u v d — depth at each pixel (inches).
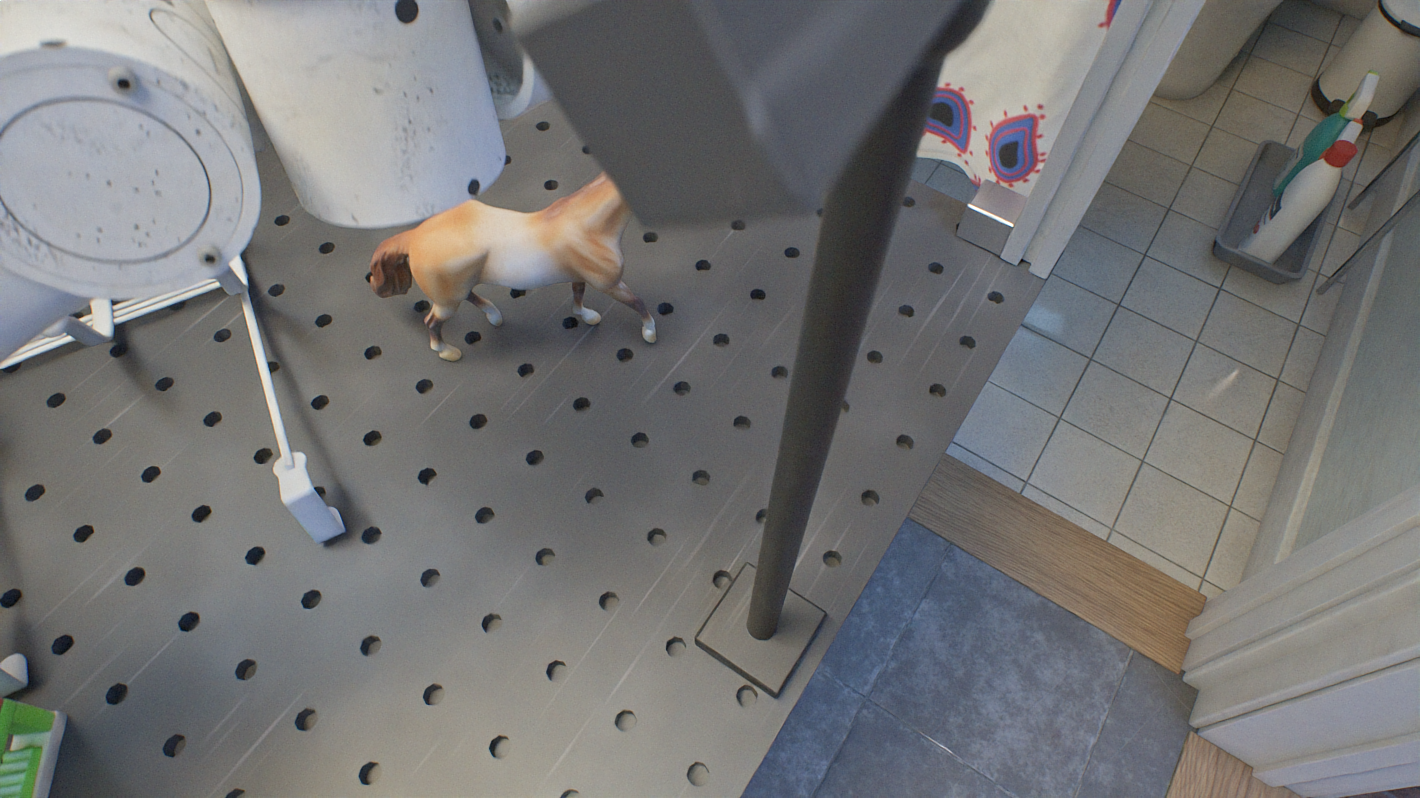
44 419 22.81
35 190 8.92
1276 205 60.21
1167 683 48.52
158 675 19.45
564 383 23.67
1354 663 35.38
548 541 21.27
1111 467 55.57
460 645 19.91
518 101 12.16
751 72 2.86
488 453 22.51
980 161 27.01
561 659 19.79
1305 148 64.54
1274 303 62.79
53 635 19.88
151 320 24.53
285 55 9.42
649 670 19.69
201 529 21.28
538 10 3.11
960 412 23.40
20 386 23.33
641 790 18.38
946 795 45.32
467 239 19.87
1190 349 60.53
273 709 19.11
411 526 21.42
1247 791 45.52
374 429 22.82
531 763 18.63
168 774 18.39
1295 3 81.59
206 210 9.84
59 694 19.20
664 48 2.90
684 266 25.89
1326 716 38.67
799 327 24.79
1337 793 43.61
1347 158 55.87
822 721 47.16
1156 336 61.06
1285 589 41.58
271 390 21.69
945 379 23.95
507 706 19.23
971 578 51.54
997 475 55.14
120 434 22.62
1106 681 48.52
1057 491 54.62
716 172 3.25
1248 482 55.19
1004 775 45.88
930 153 28.30
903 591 51.05
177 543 21.08
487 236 20.02
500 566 20.92
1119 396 58.40
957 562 52.05
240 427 22.79
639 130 3.30
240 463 22.24
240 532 21.26
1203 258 64.91
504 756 18.69
